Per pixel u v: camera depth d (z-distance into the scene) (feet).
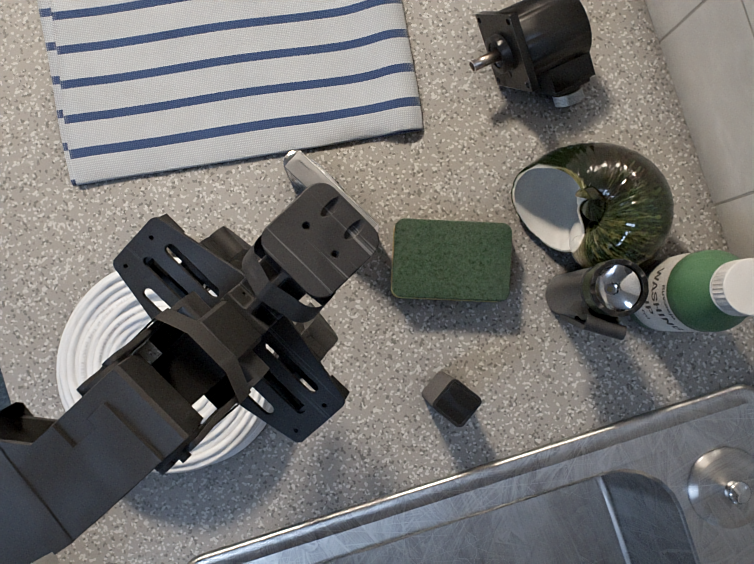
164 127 2.282
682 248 2.326
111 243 2.281
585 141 2.334
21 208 2.279
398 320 2.293
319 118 2.294
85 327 2.089
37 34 2.305
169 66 2.292
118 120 2.280
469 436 2.282
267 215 2.297
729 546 2.279
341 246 1.348
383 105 2.285
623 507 2.739
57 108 2.284
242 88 2.295
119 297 2.096
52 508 1.174
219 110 2.289
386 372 2.284
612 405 2.298
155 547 2.242
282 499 2.258
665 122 2.343
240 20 2.304
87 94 2.276
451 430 2.281
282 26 2.307
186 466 2.085
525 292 2.307
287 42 2.305
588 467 2.279
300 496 2.260
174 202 2.292
